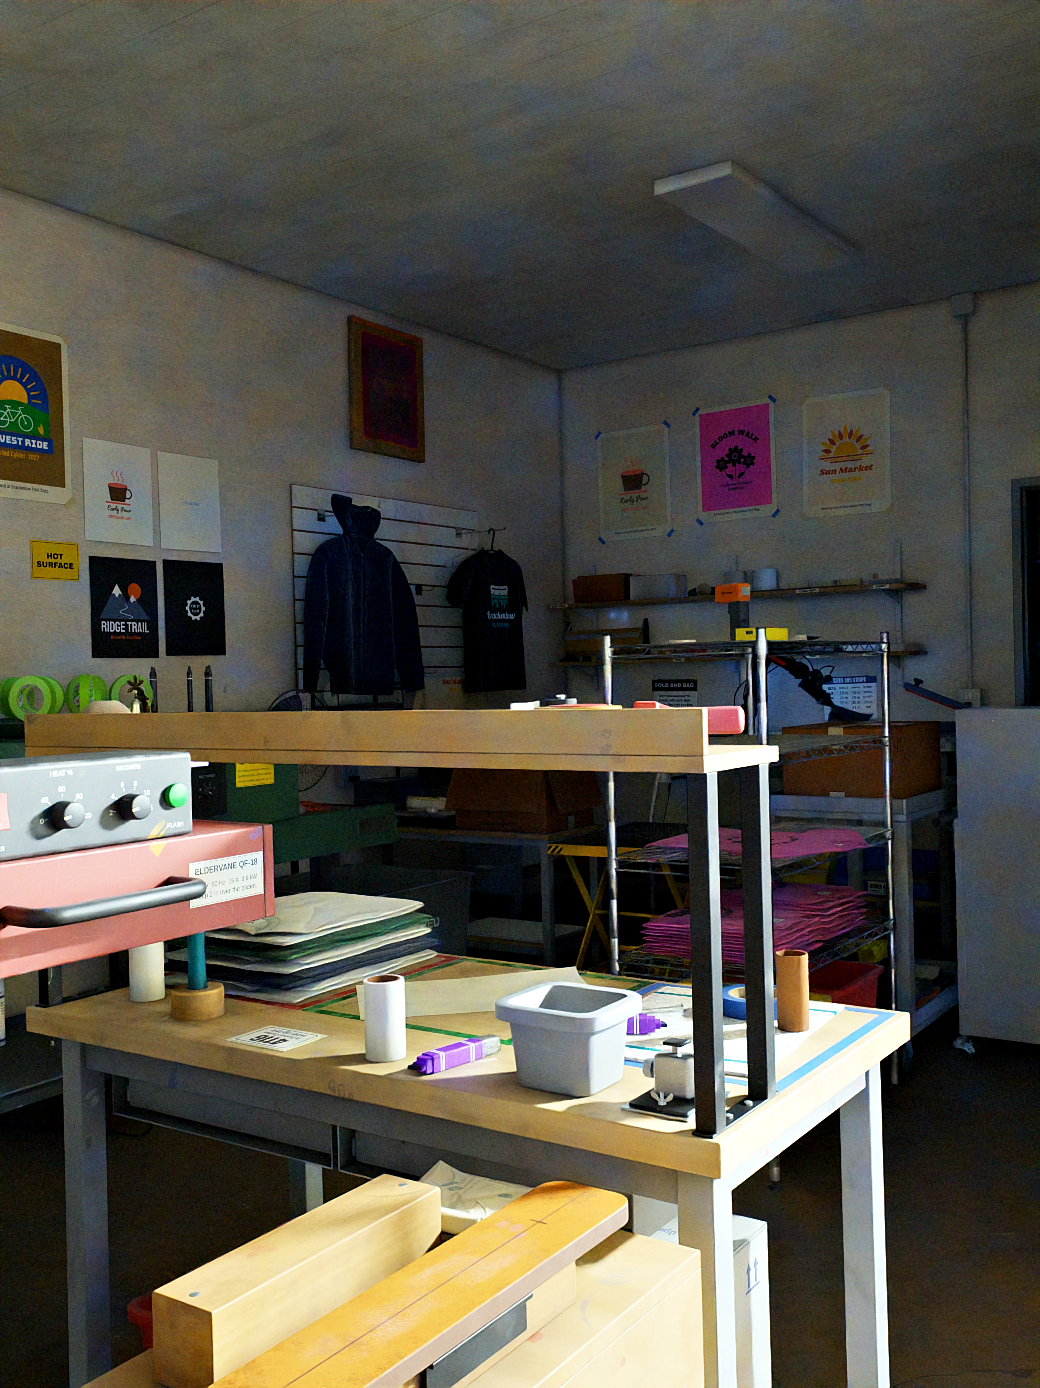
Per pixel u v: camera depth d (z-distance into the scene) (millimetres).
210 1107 1943
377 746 1612
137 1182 3259
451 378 6709
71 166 4436
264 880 1404
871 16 3561
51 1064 3472
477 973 2158
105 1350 2050
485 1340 1104
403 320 6399
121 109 4010
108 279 4972
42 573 4715
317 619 5504
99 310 4936
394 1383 997
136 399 5070
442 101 4000
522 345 6942
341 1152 1772
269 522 5640
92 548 4893
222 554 5418
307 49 3656
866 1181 1806
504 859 6493
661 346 7043
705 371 7022
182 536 5241
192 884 1250
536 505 7336
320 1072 1674
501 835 5256
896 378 6441
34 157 4357
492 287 5900
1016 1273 2660
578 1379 1146
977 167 4654
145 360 5108
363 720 1624
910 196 4916
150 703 3931
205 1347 1080
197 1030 1853
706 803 1371
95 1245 2035
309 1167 2420
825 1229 2881
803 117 4188
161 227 5036
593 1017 1487
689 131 4268
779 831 3804
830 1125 3528
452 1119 1555
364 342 6107
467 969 2189
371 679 5779
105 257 4963
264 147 4310
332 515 5831
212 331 5391
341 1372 991
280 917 2147
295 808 3986
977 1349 2371
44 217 4749
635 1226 1514
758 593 6578
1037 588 9342
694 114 4140
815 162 4559
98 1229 2040
